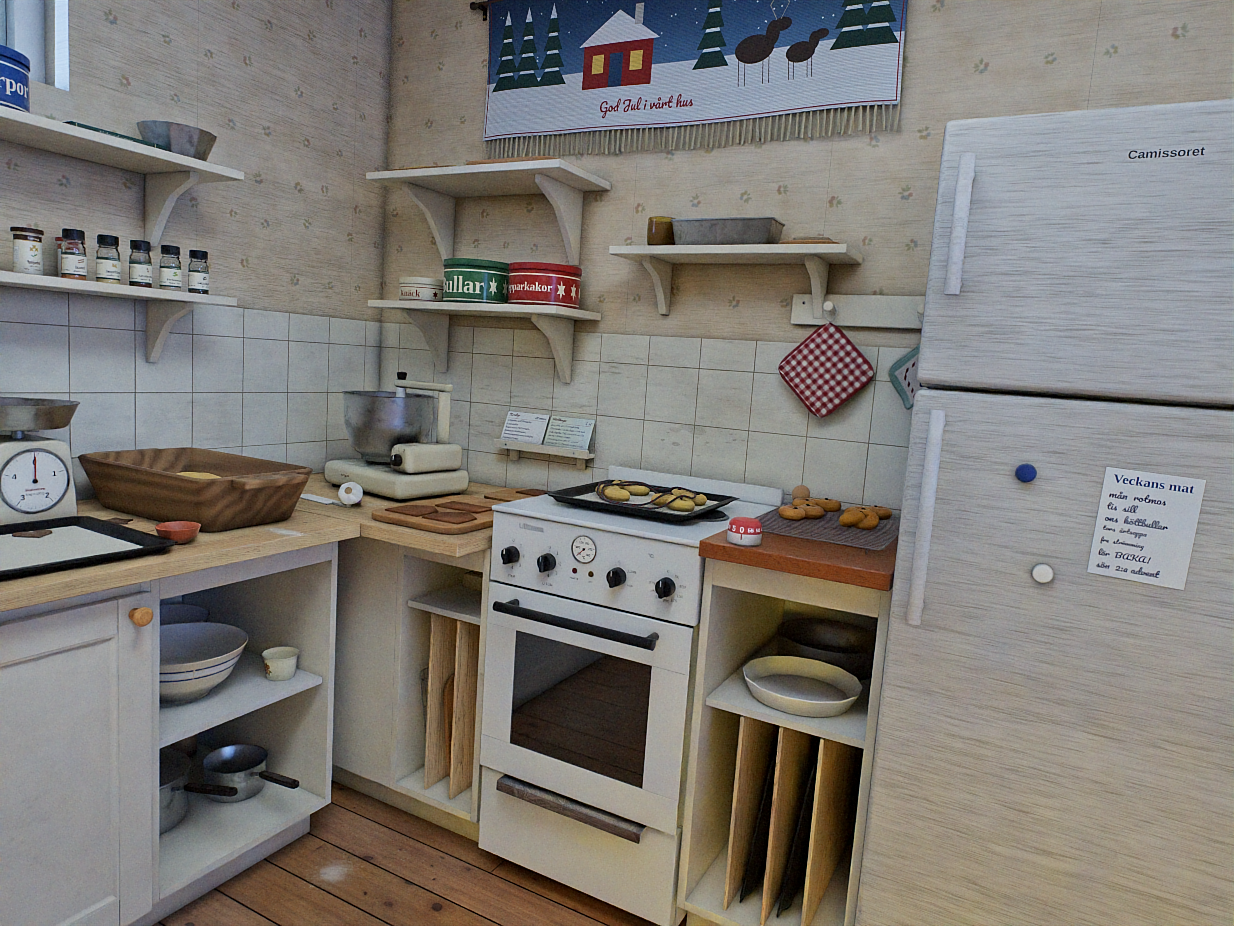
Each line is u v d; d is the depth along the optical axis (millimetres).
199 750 2120
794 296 2002
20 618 1291
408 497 2127
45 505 1653
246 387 2257
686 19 2089
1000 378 1240
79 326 1852
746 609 1791
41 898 1363
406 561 1966
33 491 1630
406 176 2247
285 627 1959
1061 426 1206
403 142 2590
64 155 1790
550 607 1735
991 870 1298
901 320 1885
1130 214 1145
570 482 2370
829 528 1638
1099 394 1183
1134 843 1199
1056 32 1713
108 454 1859
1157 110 1122
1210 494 1124
